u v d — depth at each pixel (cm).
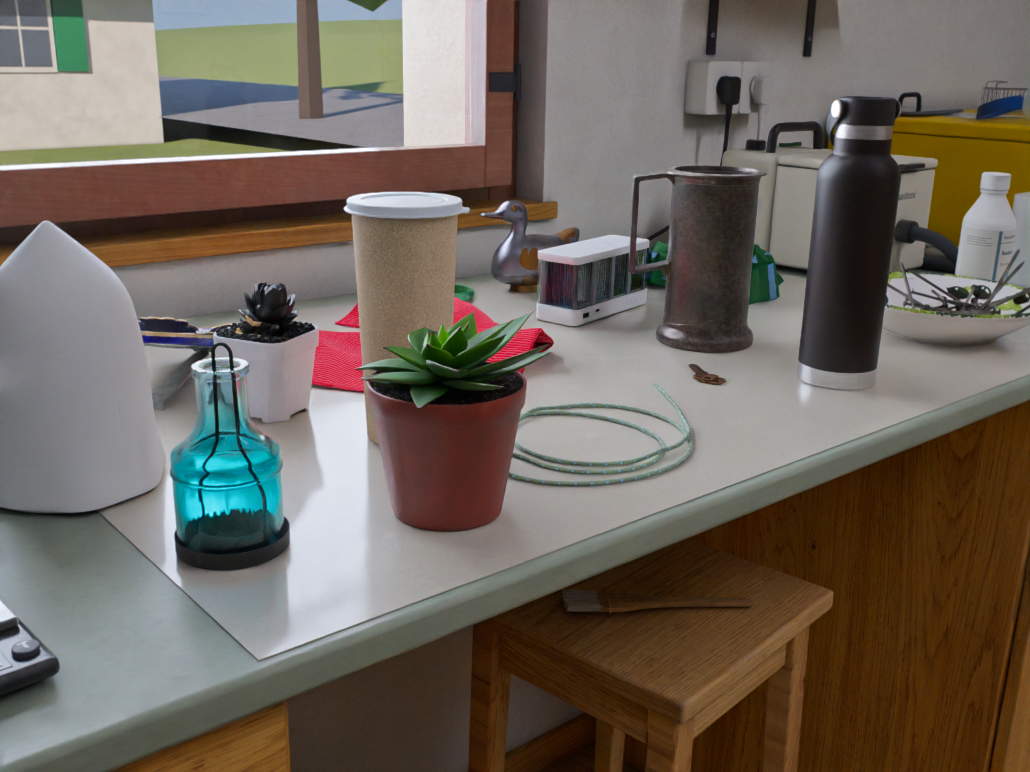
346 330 117.2
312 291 134.0
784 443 85.6
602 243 126.6
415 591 61.1
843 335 98.0
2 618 53.8
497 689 120.4
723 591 119.9
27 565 63.5
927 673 137.1
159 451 76.3
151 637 56.0
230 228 127.1
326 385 96.8
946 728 136.4
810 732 153.9
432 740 167.9
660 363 107.1
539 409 91.1
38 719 49.1
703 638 110.2
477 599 61.7
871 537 139.9
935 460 130.7
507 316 124.8
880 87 203.6
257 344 85.1
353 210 77.9
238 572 62.9
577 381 100.7
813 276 98.8
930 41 210.8
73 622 57.3
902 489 135.0
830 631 147.9
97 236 120.2
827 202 96.0
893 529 137.1
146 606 59.1
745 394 97.8
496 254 135.7
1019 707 130.3
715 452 83.4
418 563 64.5
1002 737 131.7
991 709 131.0
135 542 66.5
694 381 101.4
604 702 109.4
